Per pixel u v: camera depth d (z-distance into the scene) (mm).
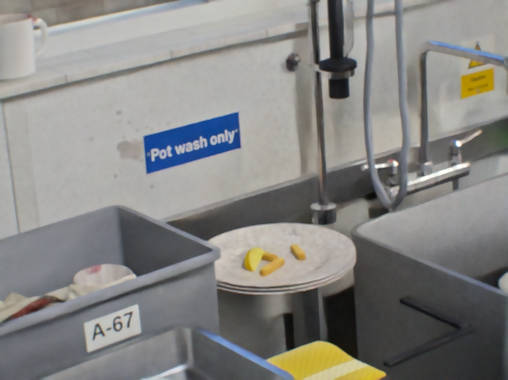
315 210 2340
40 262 2026
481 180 2704
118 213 2094
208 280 1890
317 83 2269
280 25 2273
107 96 2112
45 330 1730
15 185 2048
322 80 2378
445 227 2468
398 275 2217
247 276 2093
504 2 2622
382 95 2477
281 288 2012
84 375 1731
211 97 2238
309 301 2390
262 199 2331
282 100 2333
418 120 2455
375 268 2266
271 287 2027
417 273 2172
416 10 2478
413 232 2419
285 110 2343
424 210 2423
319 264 2120
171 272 1830
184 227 2242
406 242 2413
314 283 2025
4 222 2051
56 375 1703
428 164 2475
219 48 2223
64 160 2092
